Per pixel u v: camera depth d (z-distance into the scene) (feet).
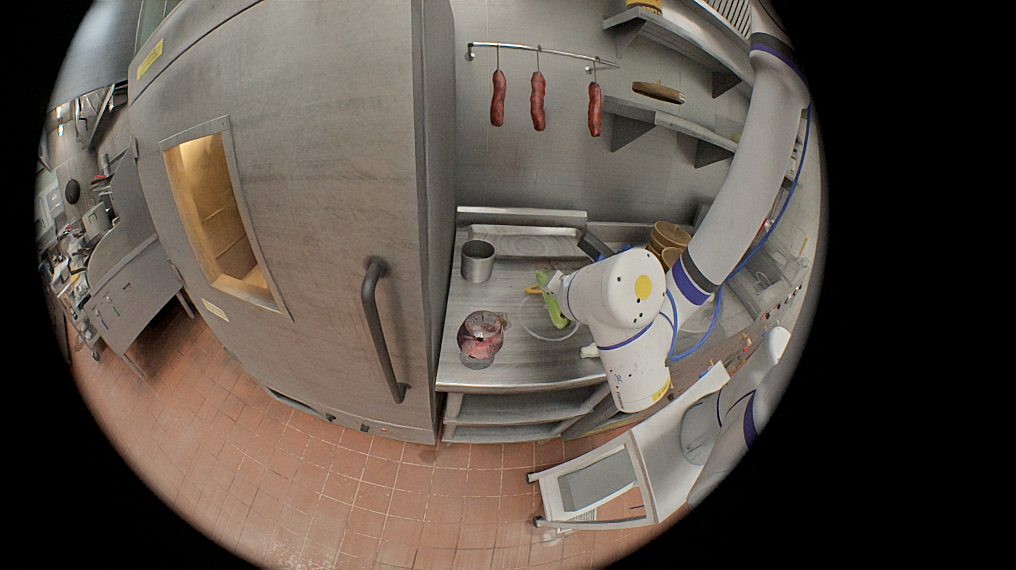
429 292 1.281
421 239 0.996
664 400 1.667
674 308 0.739
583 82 2.609
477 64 2.763
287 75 0.733
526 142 3.095
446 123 1.707
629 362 0.710
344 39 0.665
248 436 2.234
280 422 2.741
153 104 0.836
